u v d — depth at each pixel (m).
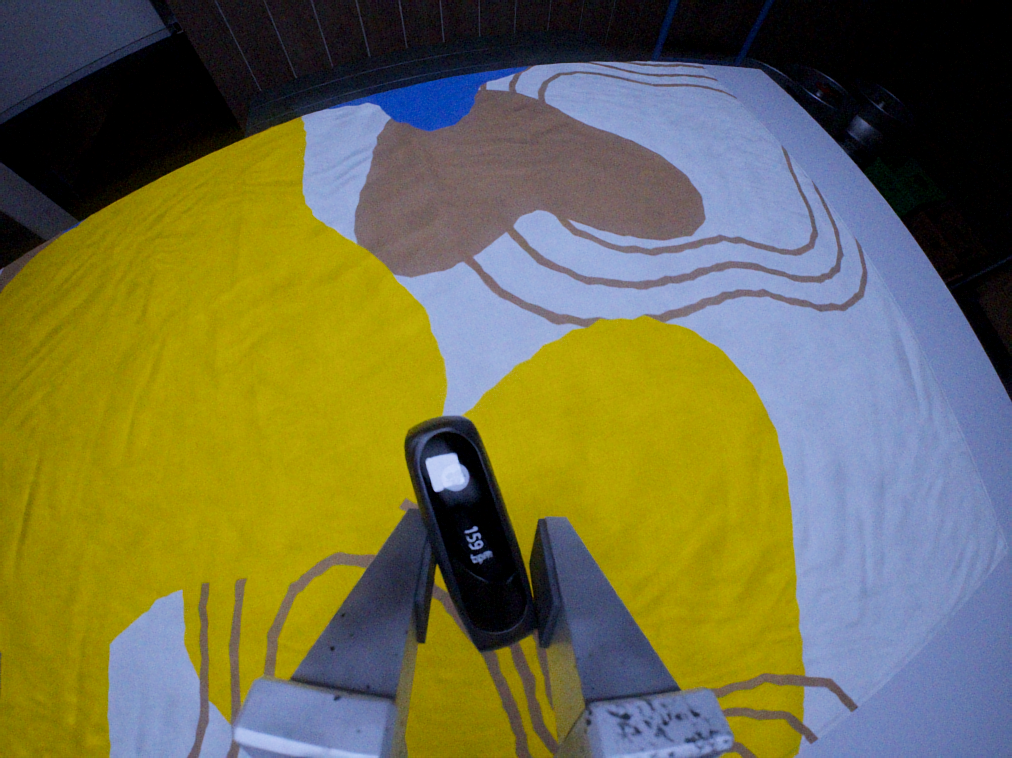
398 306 0.343
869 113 1.116
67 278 0.370
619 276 0.359
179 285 0.358
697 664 0.245
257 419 0.307
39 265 0.381
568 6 0.879
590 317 0.343
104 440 0.297
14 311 0.354
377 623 0.065
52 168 1.272
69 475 0.283
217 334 0.330
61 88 0.758
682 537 0.281
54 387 0.315
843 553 0.269
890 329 0.351
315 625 0.256
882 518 0.278
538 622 0.087
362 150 0.420
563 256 0.365
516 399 0.318
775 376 0.328
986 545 0.259
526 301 0.348
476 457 0.093
